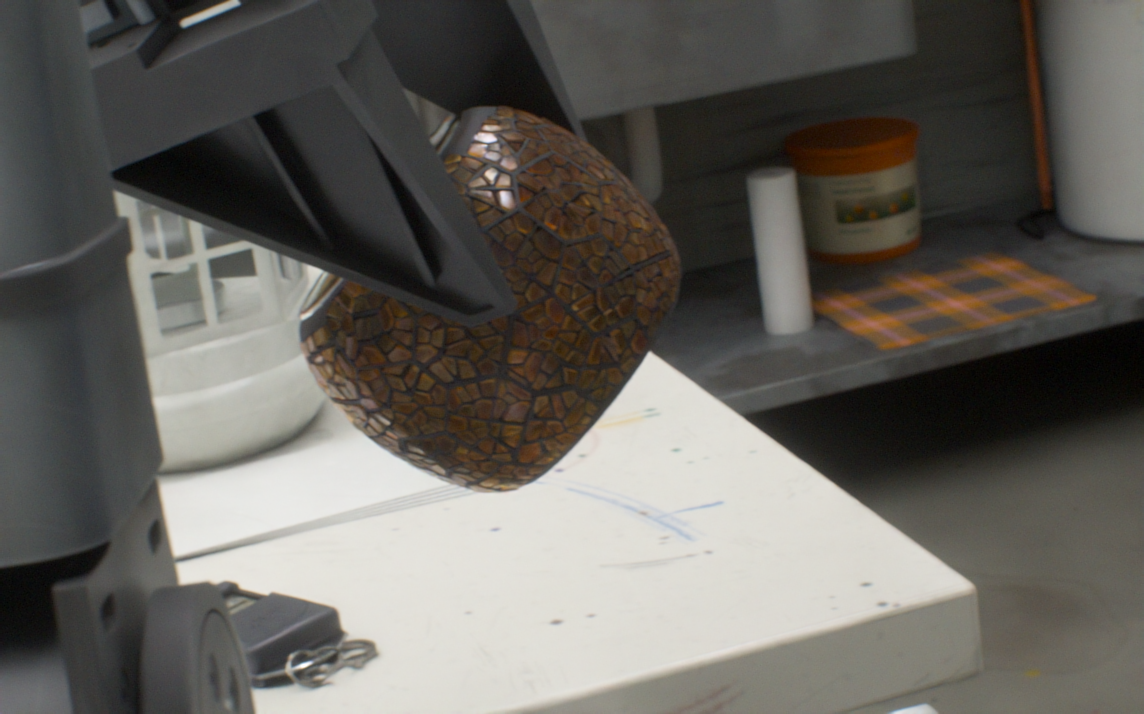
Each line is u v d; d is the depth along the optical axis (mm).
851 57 3015
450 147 594
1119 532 3050
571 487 860
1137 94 3336
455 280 571
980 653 735
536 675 712
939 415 3567
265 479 905
